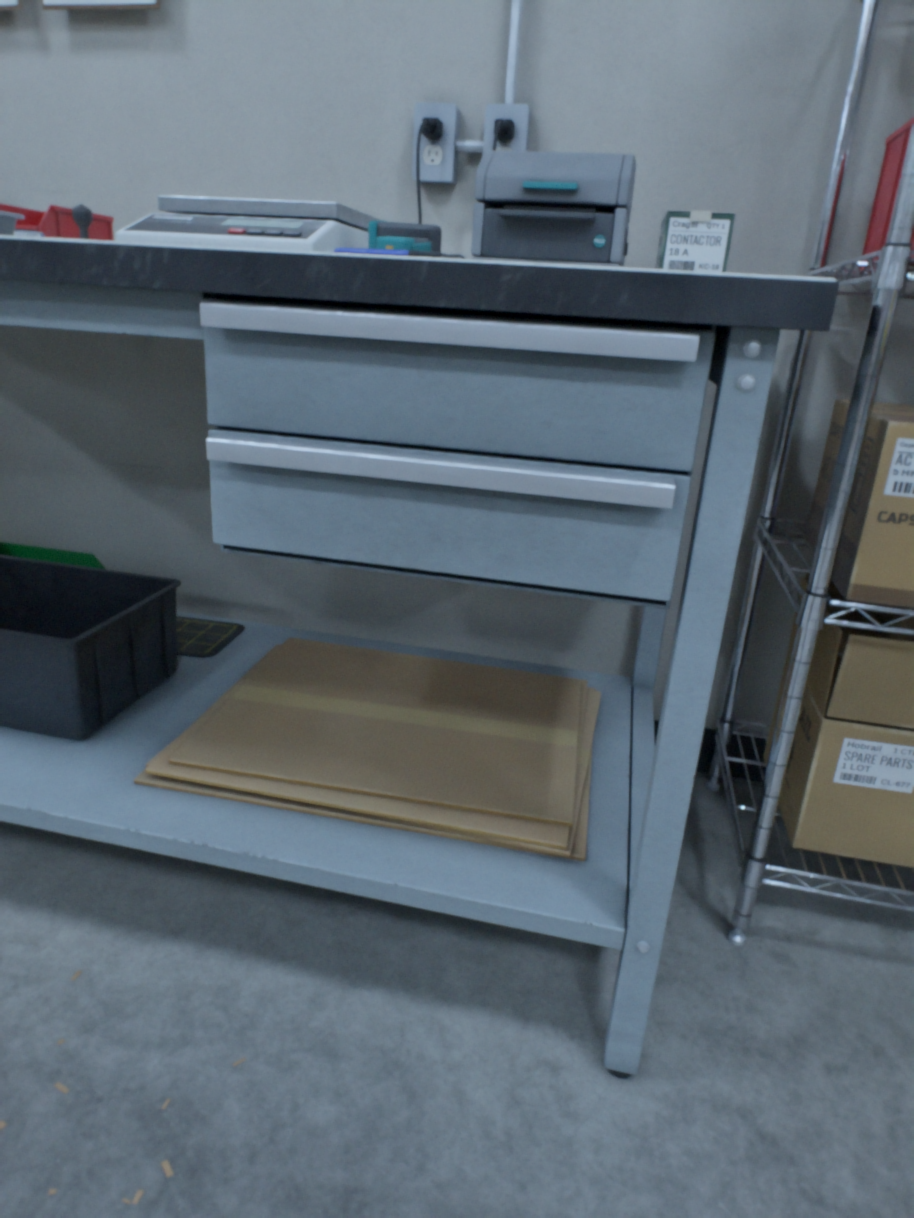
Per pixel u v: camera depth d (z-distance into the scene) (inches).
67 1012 39.60
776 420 54.92
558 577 30.63
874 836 44.82
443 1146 34.40
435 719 49.61
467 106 52.81
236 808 41.83
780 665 60.44
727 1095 37.50
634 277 25.39
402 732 47.84
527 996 42.25
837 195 47.66
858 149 48.91
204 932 45.12
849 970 45.36
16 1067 36.66
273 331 29.95
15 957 42.64
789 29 47.73
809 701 46.20
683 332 26.87
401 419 29.97
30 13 56.97
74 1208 31.20
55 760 45.04
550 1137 35.06
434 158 52.55
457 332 27.35
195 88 56.18
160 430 65.39
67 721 46.55
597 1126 35.67
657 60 49.68
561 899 36.78
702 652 30.19
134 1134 34.08
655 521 29.13
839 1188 33.73
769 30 47.96
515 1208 32.19
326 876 37.90
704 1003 42.52
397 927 46.38
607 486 27.93
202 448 65.09
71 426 67.08
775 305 24.77
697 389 27.36
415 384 29.42
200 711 51.34
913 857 44.76
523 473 28.43
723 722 60.05
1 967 41.96
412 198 55.40
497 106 50.79
